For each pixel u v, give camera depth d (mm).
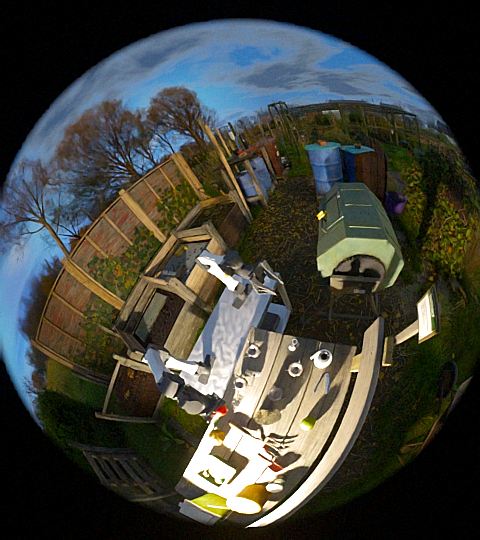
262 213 3016
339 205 771
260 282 628
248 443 438
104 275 1677
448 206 442
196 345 1005
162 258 2317
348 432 166
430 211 809
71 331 1157
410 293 1008
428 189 703
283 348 699
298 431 409
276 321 1392
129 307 1855
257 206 3137
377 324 279
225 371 813
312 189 2866
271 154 3189
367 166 1542
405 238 1326
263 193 3013
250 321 956
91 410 950
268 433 450
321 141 1730
